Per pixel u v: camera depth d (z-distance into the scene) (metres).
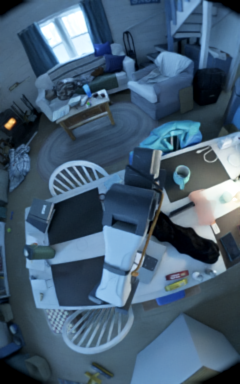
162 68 1.710
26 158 2.355
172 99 1.729
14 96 2.468
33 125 2.955
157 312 1.040
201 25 1.318
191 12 0.880
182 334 0.674
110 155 1.913
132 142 1.913
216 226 0.624
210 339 0.585
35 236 0.855
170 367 0.422
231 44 1.143
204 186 0.725
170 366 0.431
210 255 0.557
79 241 0.777
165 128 0.780
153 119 2.012
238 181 0.678
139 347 0.886
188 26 1.398
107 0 1.184
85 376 0.737
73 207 0.874
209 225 0.640
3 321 1.163
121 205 0.188
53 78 2.240
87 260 0.719
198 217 0.645
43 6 0.971
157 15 1.565
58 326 0.842
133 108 2.231
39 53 1.825
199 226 0.653
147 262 0.624
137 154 0.226
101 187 0.884
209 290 1.002
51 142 2.409
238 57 1.224
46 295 0.671
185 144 0.801
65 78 2.337
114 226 0.203
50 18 1.247
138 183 0.234
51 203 0.850
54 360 0.878
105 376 0.699
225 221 0.619
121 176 0.881
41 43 1.627
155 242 0.681
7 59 1.621
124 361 0.819
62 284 0.685
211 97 1.773
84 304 0.613
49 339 1.045
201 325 0.811
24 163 2.256
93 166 0.898
